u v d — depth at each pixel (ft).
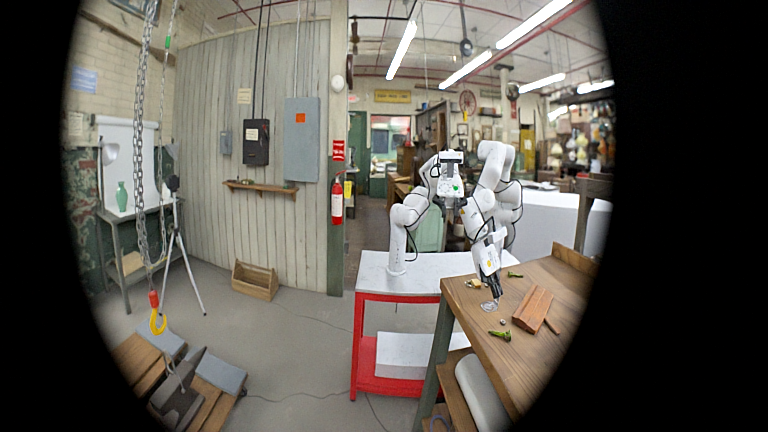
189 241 6.860
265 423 2.221
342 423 2.376
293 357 3.705
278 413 2.441
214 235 6.678
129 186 4.740
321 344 4.152
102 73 3.659
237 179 6.551
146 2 4.963
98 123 3.594
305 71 6.294
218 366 2.699
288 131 5.964
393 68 14.415
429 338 3.273
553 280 1.489
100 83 3.623
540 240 3.395
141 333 2.568
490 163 2.233
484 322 1.373
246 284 5.552
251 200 6.475
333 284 6.005
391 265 3.175
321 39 6.247
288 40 6.384
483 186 2.323
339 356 3.826
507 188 2.578
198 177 6.791
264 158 6.081
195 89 6.867
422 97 19.934
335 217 5.622
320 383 3.143
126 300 3.154
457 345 2.928
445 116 7.580
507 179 2.581
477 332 1.296
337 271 5.996
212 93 6.742
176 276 5.371
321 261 6.160
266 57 6.472
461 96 19.363
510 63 12.833
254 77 6.367
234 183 6.106
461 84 19.372
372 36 14.322
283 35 6.409
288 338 4.229
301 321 4.862
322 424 2.349
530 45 10.734
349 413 2.552
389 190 13.991
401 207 3.157
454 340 3.063
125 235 4.466
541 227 3.413
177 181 4.499
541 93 16.733
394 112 20.273
